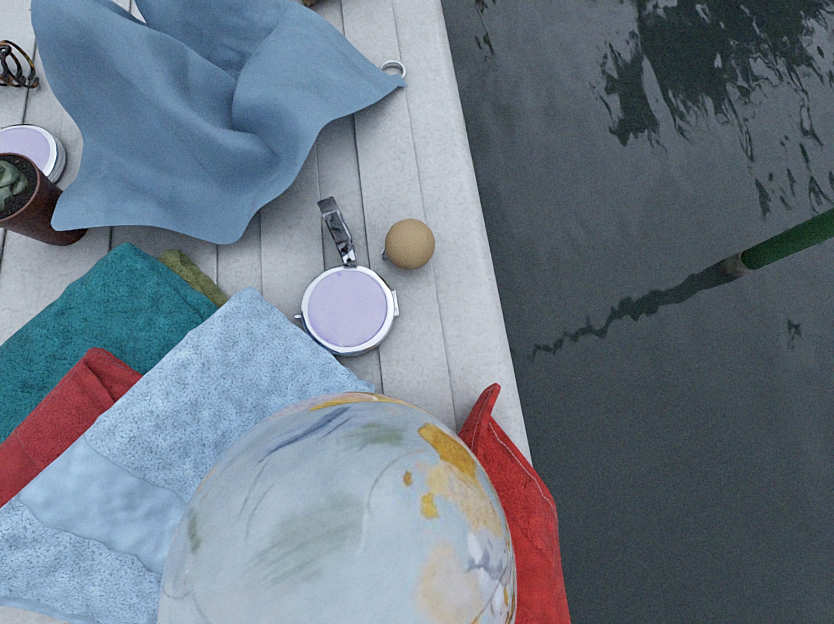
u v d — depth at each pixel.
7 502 0.185
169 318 0.248
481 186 1.470
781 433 1.240
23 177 0.252
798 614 1.108
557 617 0.236
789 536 1.162
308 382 0.251
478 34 1.667
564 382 1.277
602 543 1.152
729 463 1.215
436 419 0.175
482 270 0.299
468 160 0.328
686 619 1.103
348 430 0.141
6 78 0.336
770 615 1.107
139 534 0.209
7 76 0.336
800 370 1.294
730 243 1.416
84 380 0.217
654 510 1.177
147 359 0.241
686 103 1.581
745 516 1.175
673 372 1.289
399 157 0.321
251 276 0.295
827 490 1.196
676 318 1.338
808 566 1.141
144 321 0.248
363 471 0.127
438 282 0.295
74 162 0.317
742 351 1.310
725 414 1.254
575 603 1.111
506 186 1.471
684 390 1.274
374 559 0.111
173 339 0.245
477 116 1.554
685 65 1.633
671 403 1.262
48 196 0.260
